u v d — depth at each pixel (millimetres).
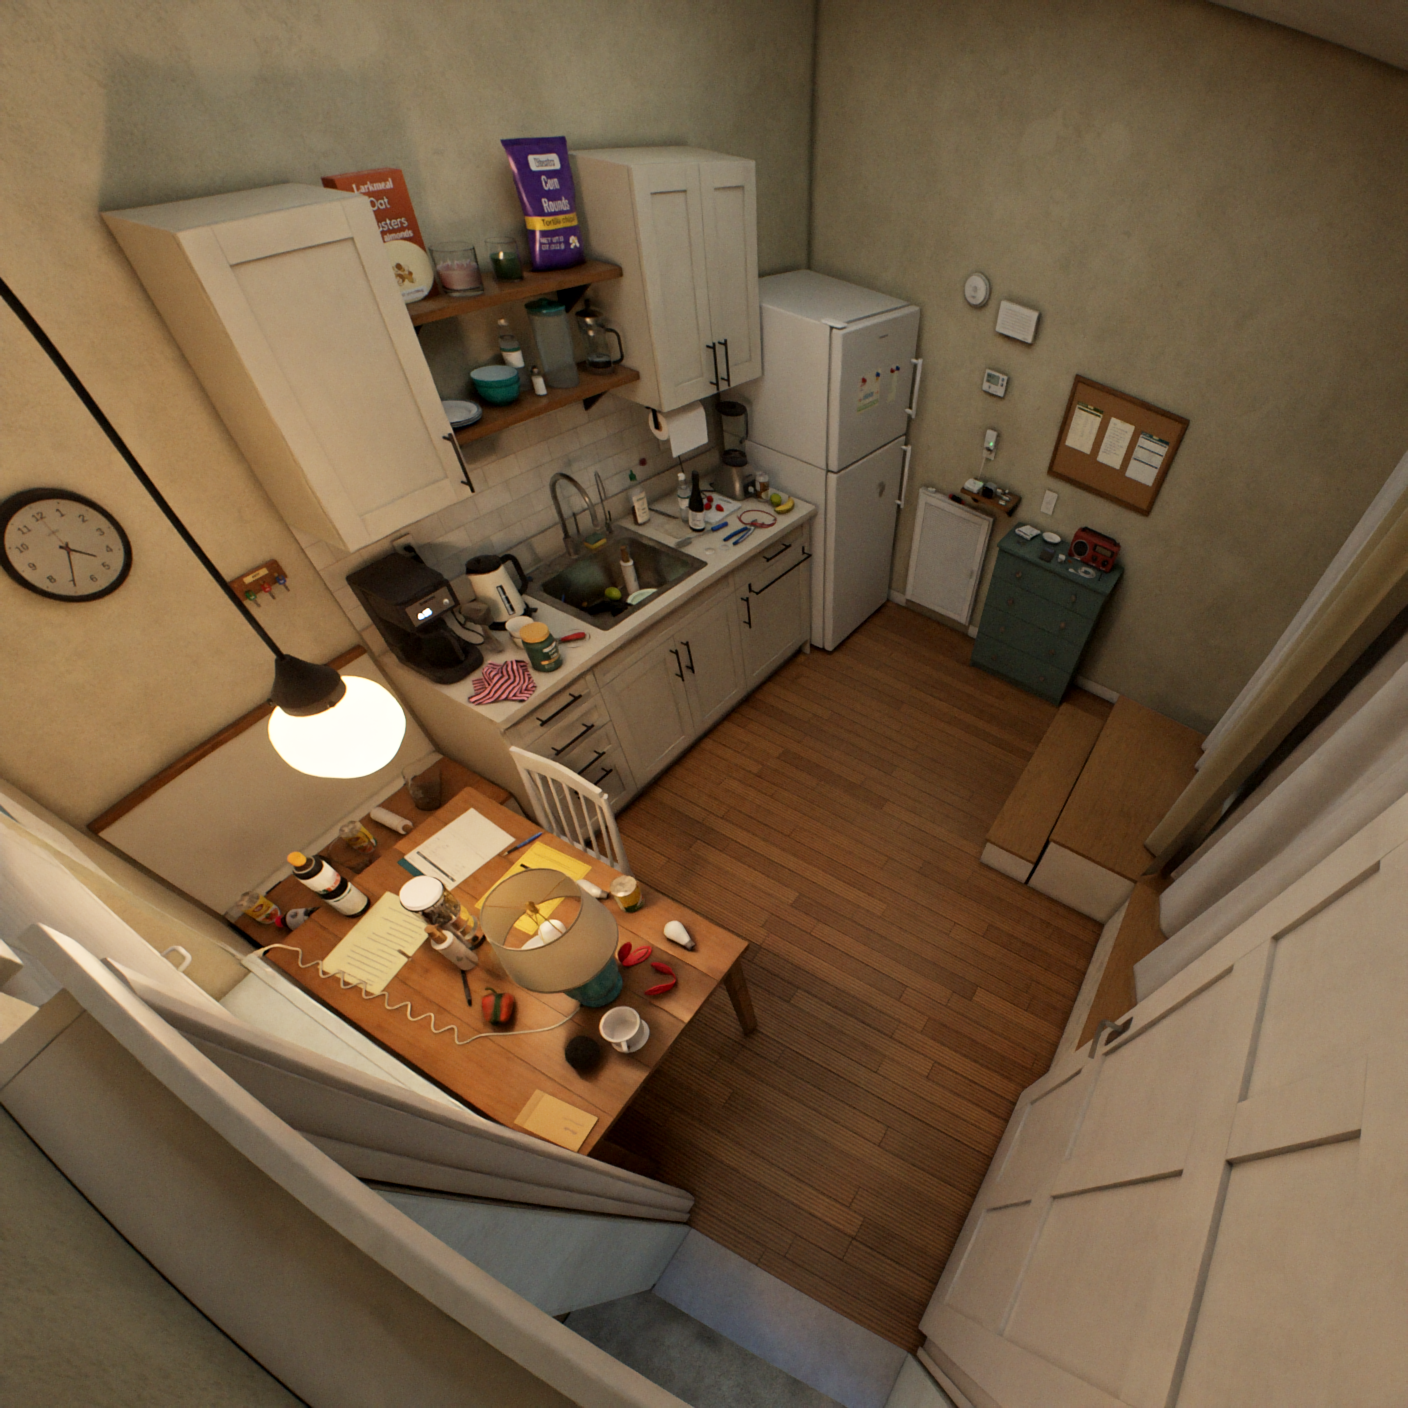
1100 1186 1170
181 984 767
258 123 1000
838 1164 2212
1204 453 2689
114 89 826
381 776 2122
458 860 1760
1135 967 2366
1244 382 2419
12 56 748
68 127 808
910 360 2796
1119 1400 721
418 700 2034
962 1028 2582
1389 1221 495
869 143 2271
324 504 1352
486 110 1351
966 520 3387
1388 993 652
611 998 1624
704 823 2875
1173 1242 809
